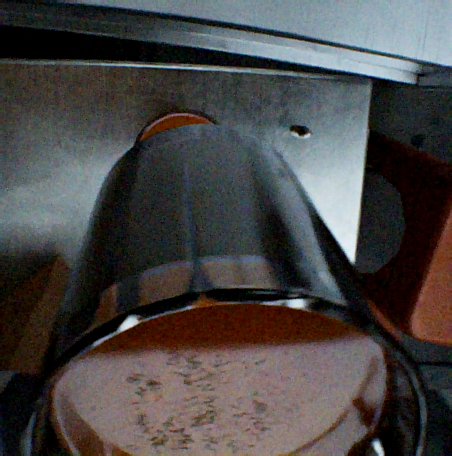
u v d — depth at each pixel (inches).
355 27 22.28
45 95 17.84
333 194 20.12
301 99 19.19
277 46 34.15
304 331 3.94
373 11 22.24
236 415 4.22
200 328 3.84
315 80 19.12
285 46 34.21
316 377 4.14
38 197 18.53
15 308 18.10
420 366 47.82
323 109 19.38
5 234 18.62
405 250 33.16
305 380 4.14
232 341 3.92
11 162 18.13
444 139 43.50
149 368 3.95
